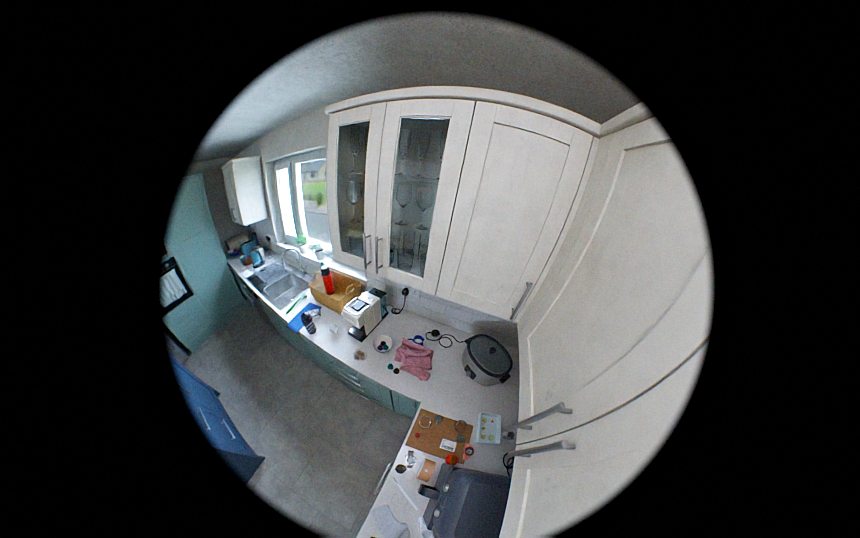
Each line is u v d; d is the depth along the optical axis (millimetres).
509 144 350
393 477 438
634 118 100
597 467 88
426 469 439
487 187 438
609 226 235
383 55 263
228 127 372
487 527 179
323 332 991
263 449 643
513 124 309
